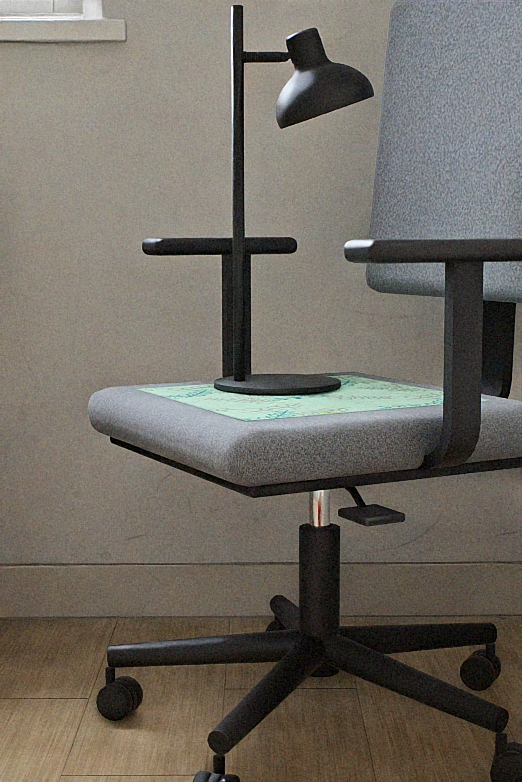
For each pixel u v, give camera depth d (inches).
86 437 84.60
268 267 83.25
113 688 67.22
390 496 85.18
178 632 82.51
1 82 81.71
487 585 85.52
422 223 69.77
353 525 85.42
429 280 69.03
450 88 68.03
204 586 85.45
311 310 83.61
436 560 85.74
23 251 83.06
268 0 81.14
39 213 82.76
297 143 82.26
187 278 83.32
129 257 83.13
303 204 82.75
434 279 68.60
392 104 72.83
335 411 58.36
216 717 68.06
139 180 82.52
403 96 71.89
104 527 85.37
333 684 72.95
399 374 84.16
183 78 81.72
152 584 85.42
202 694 71.45
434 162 69.02
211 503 85.19
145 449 62.27
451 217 67.48
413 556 85.70
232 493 85.11
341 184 82.60
